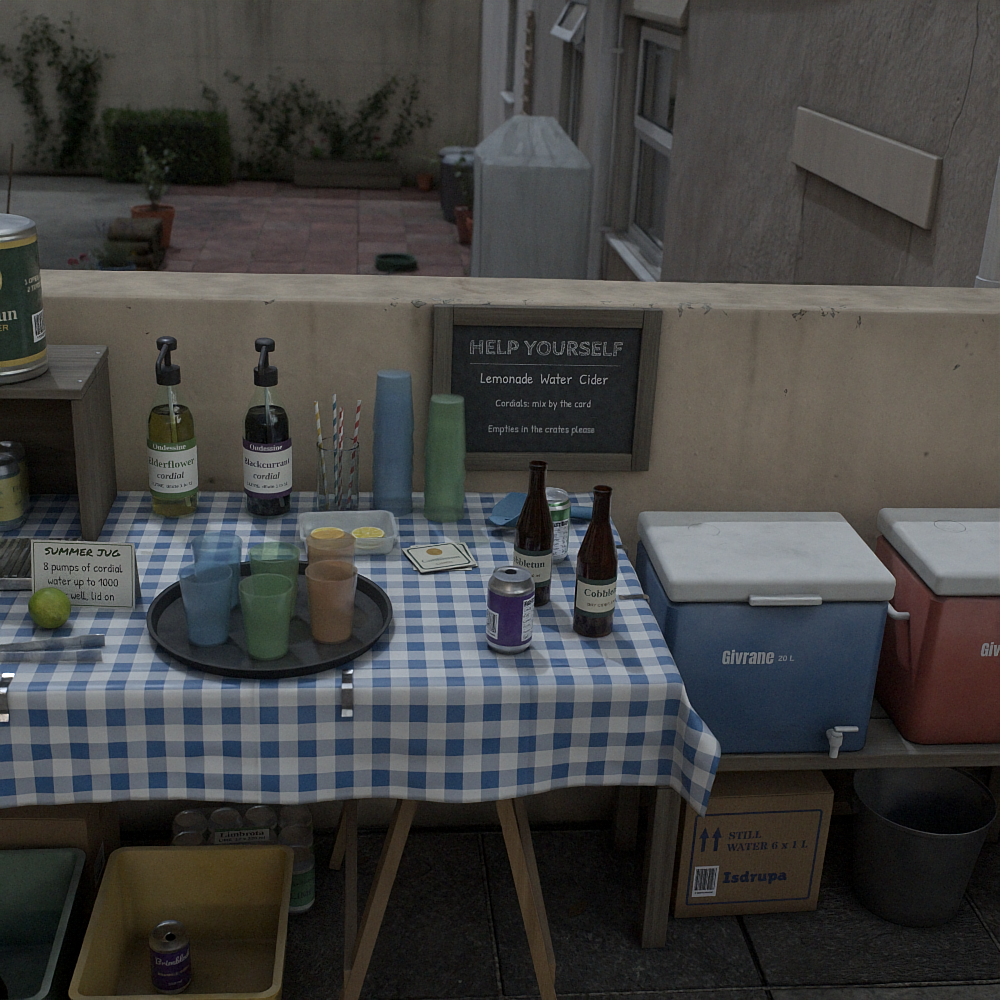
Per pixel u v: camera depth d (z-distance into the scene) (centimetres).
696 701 225.5
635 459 250.6
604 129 713.0
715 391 249.2
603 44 698.4
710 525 237.5
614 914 254.5
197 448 243.6
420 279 251.9
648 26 669.6
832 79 390.2
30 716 177.5
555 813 281.3
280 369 239.6
